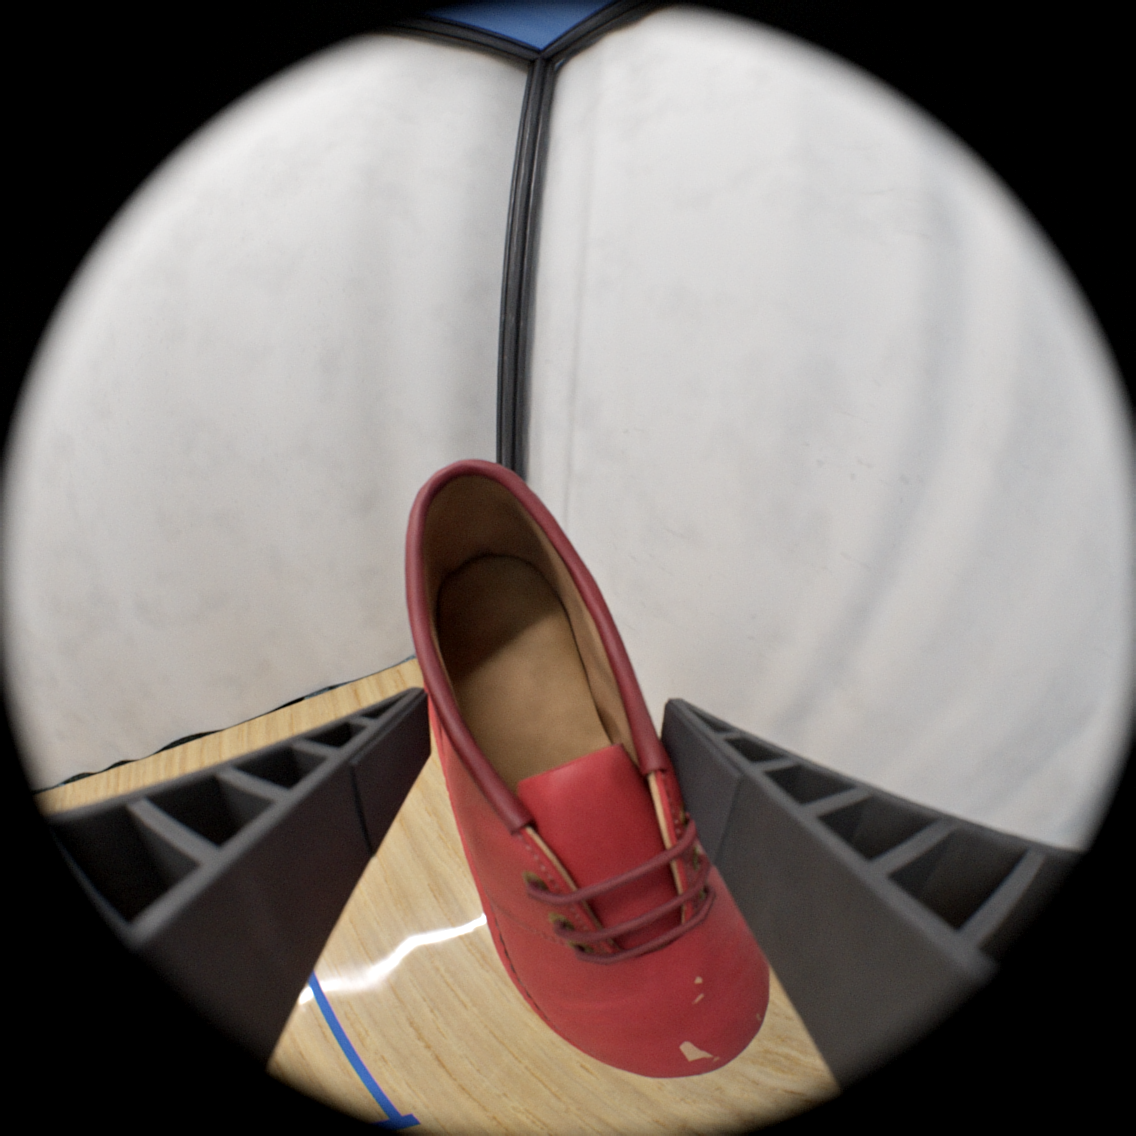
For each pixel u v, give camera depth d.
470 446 0.494
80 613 0.156
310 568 0.403
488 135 0.228
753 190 0.151
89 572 0.164
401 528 0.482
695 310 0.249
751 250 0.184
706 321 0.247
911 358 0.134
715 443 0.284
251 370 0.251
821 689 0.264
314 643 0.451
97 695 0.180
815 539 0.240
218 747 0.334
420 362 0.383
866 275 0.132
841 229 0.125
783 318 0.191
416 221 0.272
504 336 0.416
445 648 0.149
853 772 0.239
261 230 0.163
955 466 0.139
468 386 0.445
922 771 0.180
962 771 0.147
